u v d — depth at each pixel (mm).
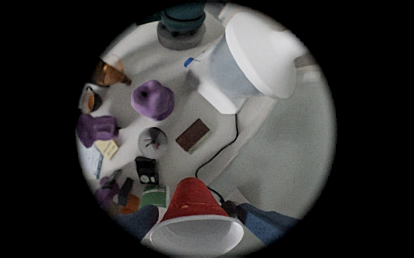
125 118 214
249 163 238
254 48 71
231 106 218
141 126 236
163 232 52
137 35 157
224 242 54
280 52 68
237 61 88
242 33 65
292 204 91
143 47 180
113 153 205
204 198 80
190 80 202
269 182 160
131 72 191
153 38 180
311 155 116
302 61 655
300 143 153
